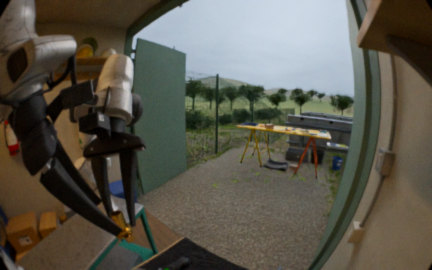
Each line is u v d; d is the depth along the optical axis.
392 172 0.268
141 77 1.891
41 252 0.232
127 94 0.275
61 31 0.783
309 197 2.054
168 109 2.497
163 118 2.417
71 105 0.112
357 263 0.262
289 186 2.459
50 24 0.618
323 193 2.094
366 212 0.387
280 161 3.658
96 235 0.545
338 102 33.163
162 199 2.083
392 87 0.283
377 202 0.321
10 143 0.459
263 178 2.816
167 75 2.352
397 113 0.264
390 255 0.123
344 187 0.985
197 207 1.967
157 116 2.291
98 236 0.544
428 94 0.096
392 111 0.279
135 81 1.813
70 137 1.200
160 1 1.072
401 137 0.237
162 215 1.732
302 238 1.283
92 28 1.108
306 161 3.501
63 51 0.070
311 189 2.276
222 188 2.488
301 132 2.884
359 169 0.621
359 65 0.696
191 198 2.174
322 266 0.612
